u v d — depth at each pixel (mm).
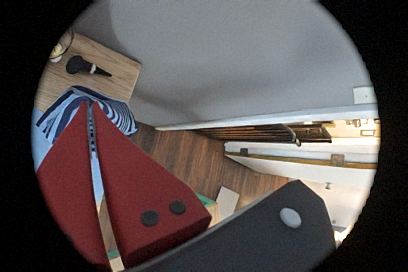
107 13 205
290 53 225
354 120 2669
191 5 181
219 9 180
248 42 225
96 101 108
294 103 377
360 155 816
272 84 320
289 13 162
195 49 265
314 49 203
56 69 225
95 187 268
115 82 297
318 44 192
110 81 291
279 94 353
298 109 404
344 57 195
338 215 2088
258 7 165
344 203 2087
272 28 190
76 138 59
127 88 313
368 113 291
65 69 236
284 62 248
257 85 337
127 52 306
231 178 1774
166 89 457
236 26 201
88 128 71
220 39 231
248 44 229
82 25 231
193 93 447
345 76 233
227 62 283
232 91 388
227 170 1729
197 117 683
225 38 227
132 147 63
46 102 218
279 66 261
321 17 150
